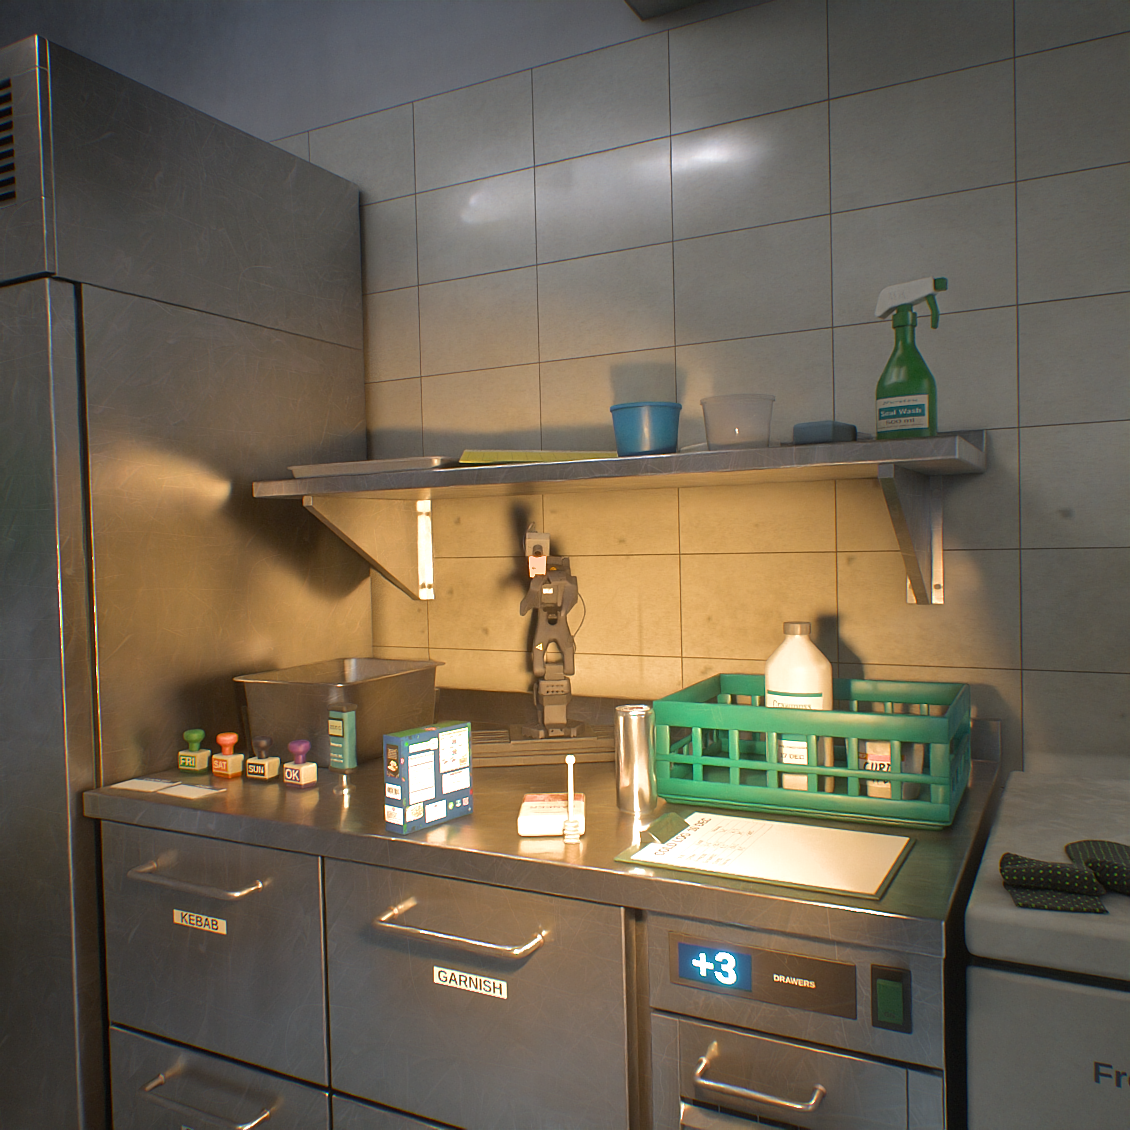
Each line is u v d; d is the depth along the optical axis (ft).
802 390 5.840
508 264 6.743
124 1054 5.138
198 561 5.896
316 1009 4.504
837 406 5.749
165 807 4.869
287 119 7.610
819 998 3.424
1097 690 5.179
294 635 6.604
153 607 5.610
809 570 5.861
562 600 4.854
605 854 3.933
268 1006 4.649
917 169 5.496
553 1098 3.939
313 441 6.782
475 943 3.892
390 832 4.302
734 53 5.955
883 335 5.614
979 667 5.443
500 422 6.819
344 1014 4.427
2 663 5.338
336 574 6.978
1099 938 3.031
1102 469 5.130
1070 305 5.170
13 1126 5.445
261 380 6.358
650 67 6.209
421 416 7.127
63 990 5.198
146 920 5.021
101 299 5.327
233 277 6.156
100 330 5.320
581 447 6.535
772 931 3.504
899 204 5.548
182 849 4.877
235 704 6.143
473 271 6.876
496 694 6.782
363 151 7.281
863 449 4.413
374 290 7.282
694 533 6.189
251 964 4.694
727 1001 3.593
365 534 6.549
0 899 5.426
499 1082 4.052
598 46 6.370
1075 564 5.205
